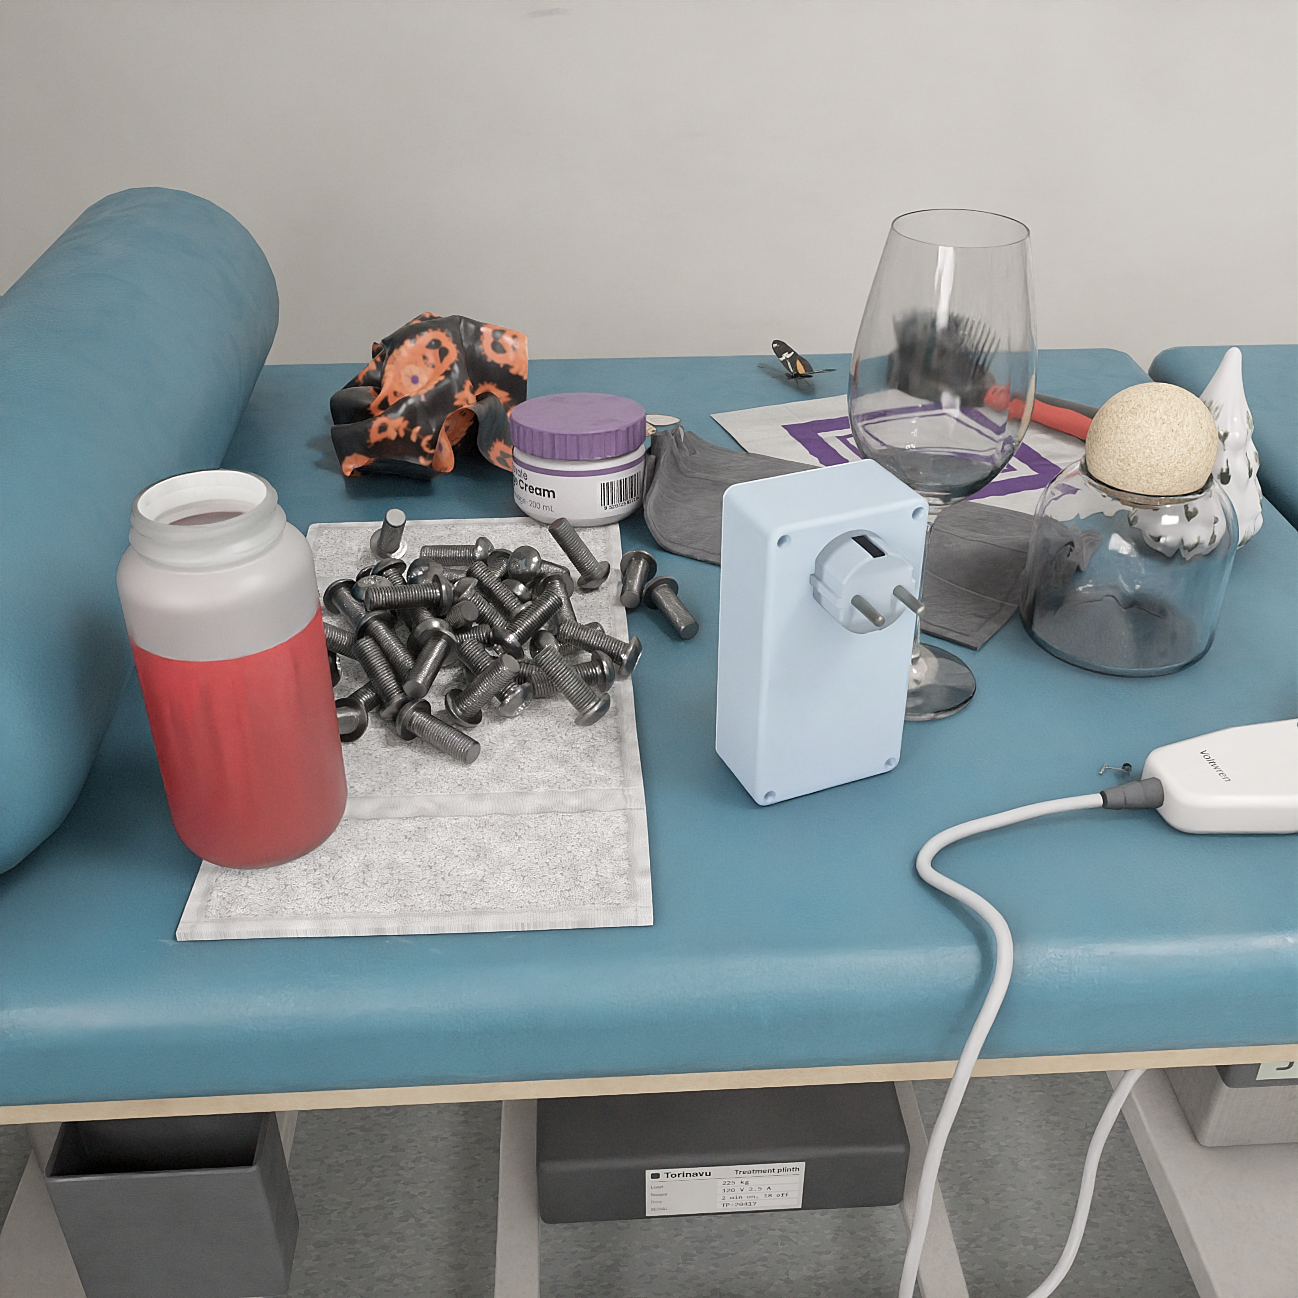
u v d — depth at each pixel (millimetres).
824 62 1162
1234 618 763
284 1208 641
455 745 637
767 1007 546
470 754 637
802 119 1185
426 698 688
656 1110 996
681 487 882
